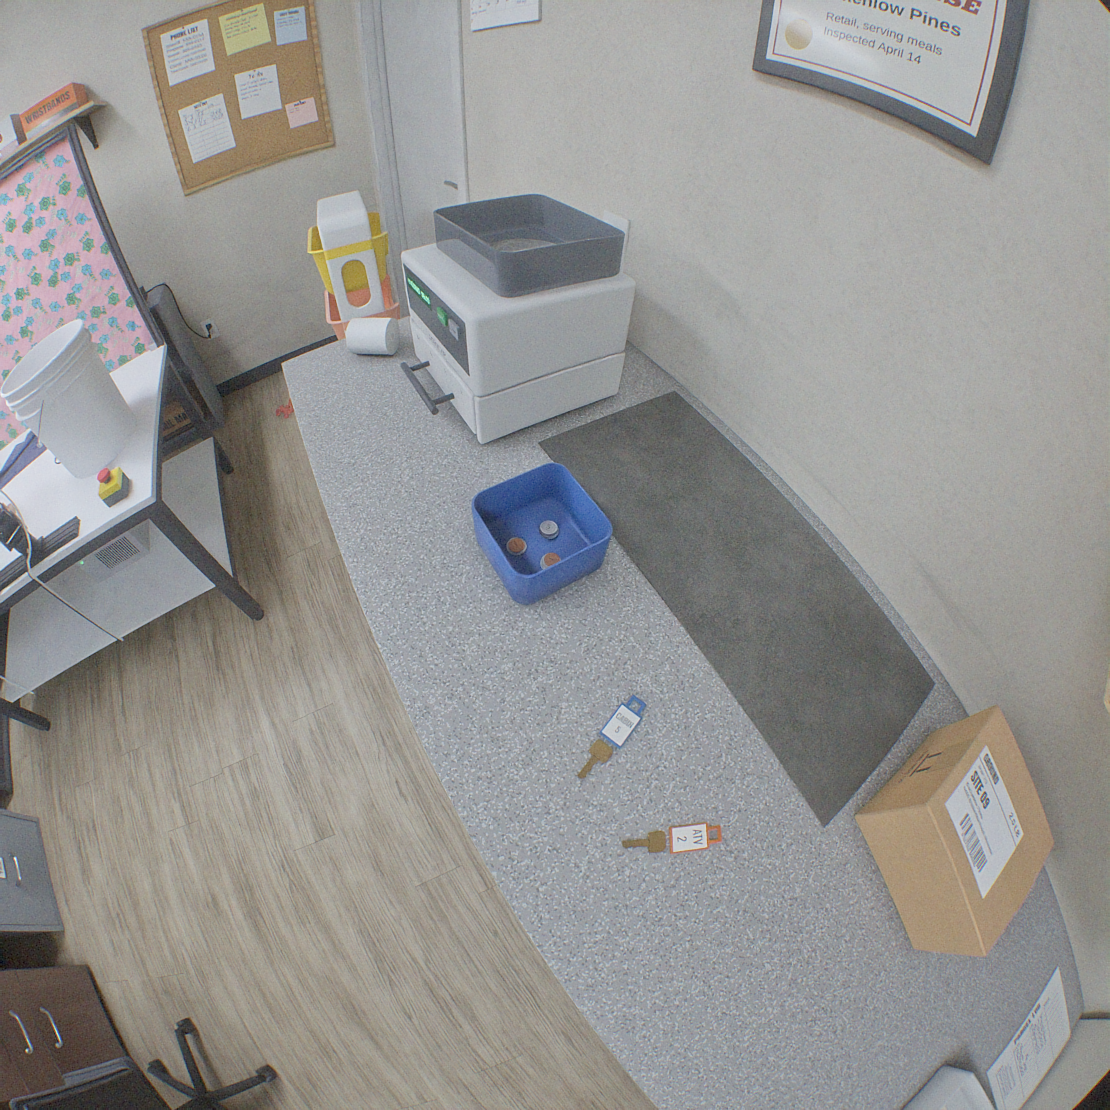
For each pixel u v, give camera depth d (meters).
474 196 1.042
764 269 0.487
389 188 1.667
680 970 0.295
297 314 2.080
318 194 1.649
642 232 0.641
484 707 0.451
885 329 0.377
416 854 1.077
